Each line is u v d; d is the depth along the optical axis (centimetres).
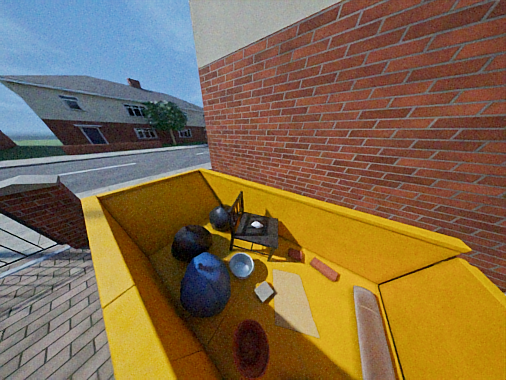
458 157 65.6
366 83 71.8
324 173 108.9
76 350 77.9
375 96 72.1
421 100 64.0
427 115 65.0
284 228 144.6
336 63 74.9
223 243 145.8
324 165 105.8
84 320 90.2
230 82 119.8
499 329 48.2
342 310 91.6
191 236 115.8
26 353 76.7
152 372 30.8
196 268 82.4
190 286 79.7
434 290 71.3
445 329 60.8
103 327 87.1
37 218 114.0
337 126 88.6
